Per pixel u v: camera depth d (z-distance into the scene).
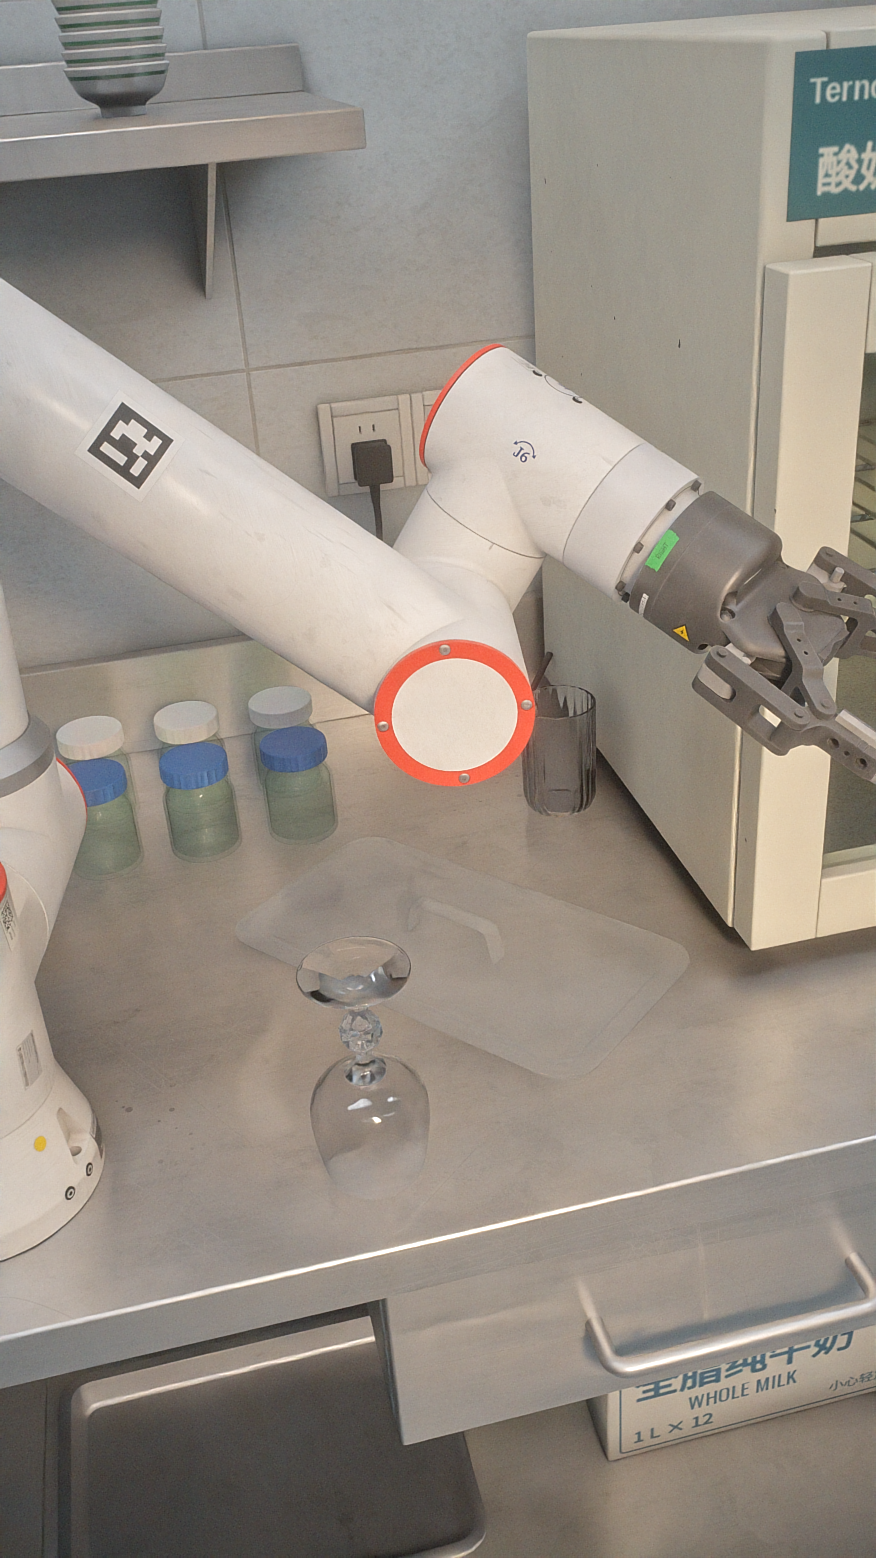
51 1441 1.437
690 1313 0.899
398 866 1.151
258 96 1.102
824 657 0.696
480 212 1.217
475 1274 0.823
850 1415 1.405
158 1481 1.388
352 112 0.898
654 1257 0.865
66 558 1.275
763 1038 0.935
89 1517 1.359
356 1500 1.357
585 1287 0.863
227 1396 1.469
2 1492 1.391
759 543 0.698
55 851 0.886
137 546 0.640
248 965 1.045
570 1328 0.878
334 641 0.662
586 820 1.196
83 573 1.286
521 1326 0.867
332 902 1.111
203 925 1.095
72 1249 0.813
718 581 0.694
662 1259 0.868
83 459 0.613
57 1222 0.823
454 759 0.689
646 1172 0.837
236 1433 1.430
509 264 1.244
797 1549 1.288
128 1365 1.478
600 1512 1.332
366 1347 1.511
